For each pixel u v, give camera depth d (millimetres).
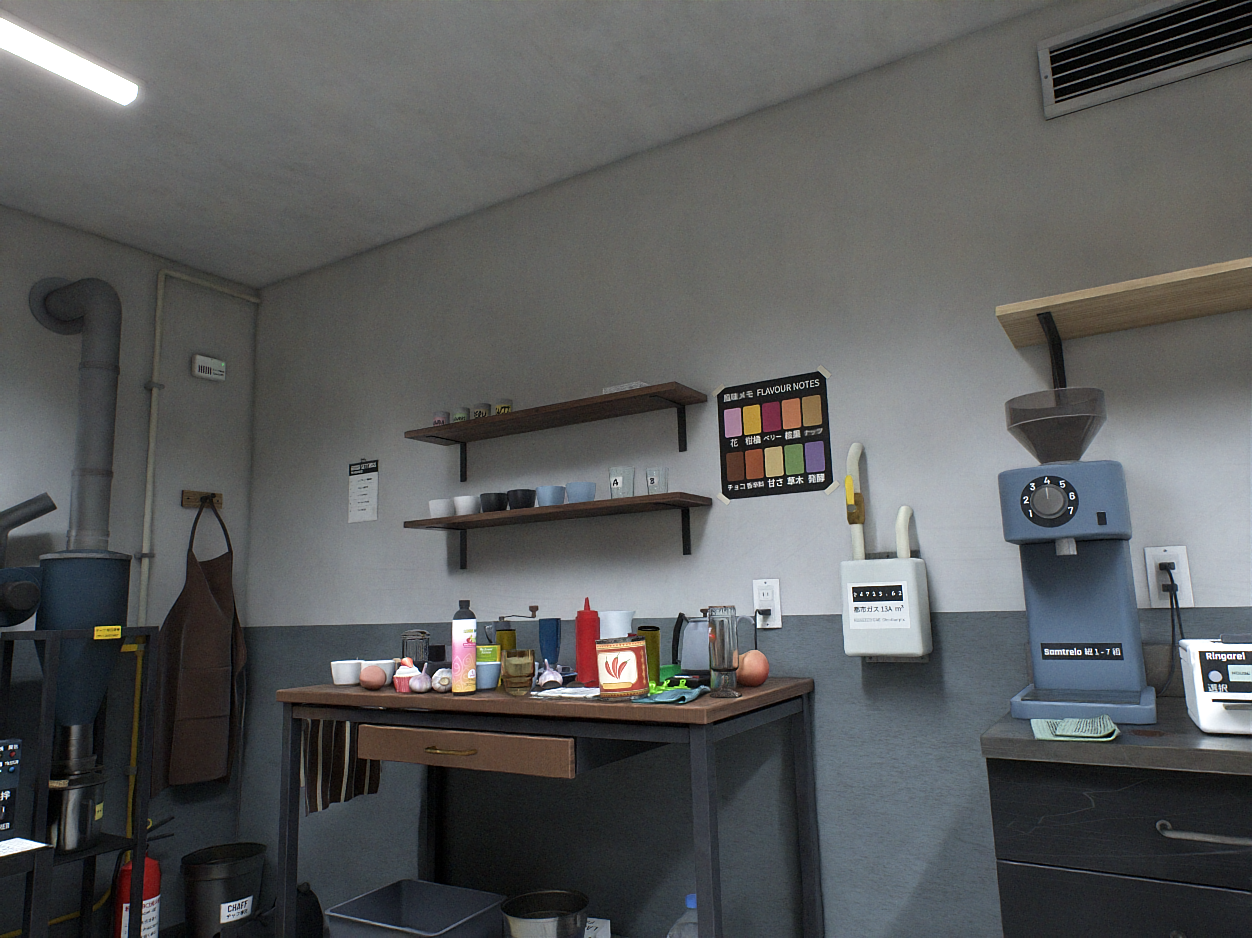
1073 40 1850
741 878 2046
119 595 2467
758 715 1743
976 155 1947
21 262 2679
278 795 2977
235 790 3092
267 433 3254
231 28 1889
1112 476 1431
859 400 2027
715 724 1579
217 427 3184
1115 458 1729
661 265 2375
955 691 1839
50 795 2315
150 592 2907
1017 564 1802
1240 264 1429
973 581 1845
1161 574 1658
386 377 2931
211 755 2905
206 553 3094
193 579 2946
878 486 1979
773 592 2079
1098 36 1835
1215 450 1641
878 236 2049
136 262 2991
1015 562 1805
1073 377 1787
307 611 3009
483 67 2049
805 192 2165
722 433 2210
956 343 1922
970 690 1823
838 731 1963
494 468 2619
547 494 2330
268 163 2455
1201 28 1732
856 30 1960
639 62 2049
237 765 3109
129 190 2587
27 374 2658
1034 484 1482
